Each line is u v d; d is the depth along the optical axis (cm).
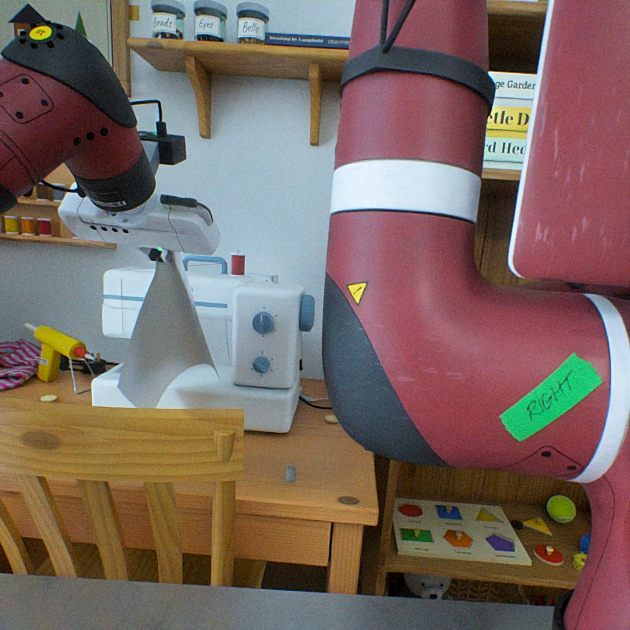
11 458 53.7
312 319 83.9
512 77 73.7
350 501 65.0
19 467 53.8
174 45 90.0
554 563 97.5
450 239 28.8
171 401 82.5
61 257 115.9
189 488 65.4
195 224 56.1
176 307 73.6
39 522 59.8
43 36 38.3
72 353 96.6
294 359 82.6
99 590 50.4
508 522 109.9
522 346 27.4
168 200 54.7
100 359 110.5
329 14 100.6
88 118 41.4
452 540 101.9
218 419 53.6
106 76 41.6
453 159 28.1
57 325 120.0
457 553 97.8
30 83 37.6
